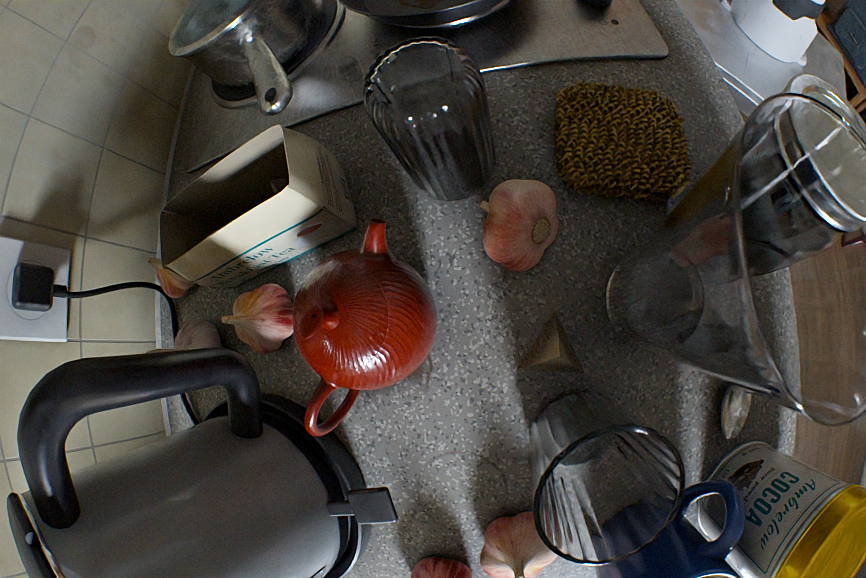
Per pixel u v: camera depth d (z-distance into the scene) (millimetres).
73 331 205
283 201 190
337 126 274
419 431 229
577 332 211
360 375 170
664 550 122
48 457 65
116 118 250
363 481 233
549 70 232
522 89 236
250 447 189
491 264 230
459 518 215
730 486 120
